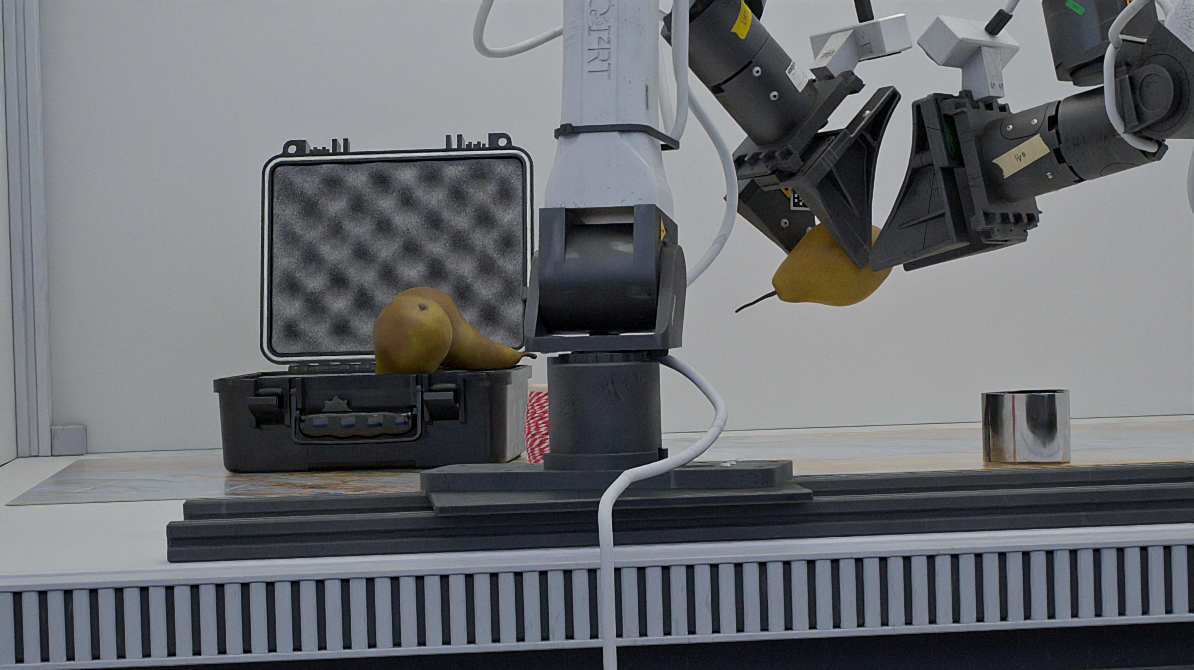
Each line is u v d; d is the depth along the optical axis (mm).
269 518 1380
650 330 1470
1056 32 1719
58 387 2395
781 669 1392
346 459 2035
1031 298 2481
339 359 2222
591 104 1473
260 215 2410
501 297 2228
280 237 2252
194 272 2405
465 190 2247
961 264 2474
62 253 2393
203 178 2404
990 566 1362
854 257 1810
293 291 2249
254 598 1325
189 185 2403
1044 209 2481
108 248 2397
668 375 2449
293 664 1367
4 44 2356
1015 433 1891
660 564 1344
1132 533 1400
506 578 1337
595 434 1436
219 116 2405
